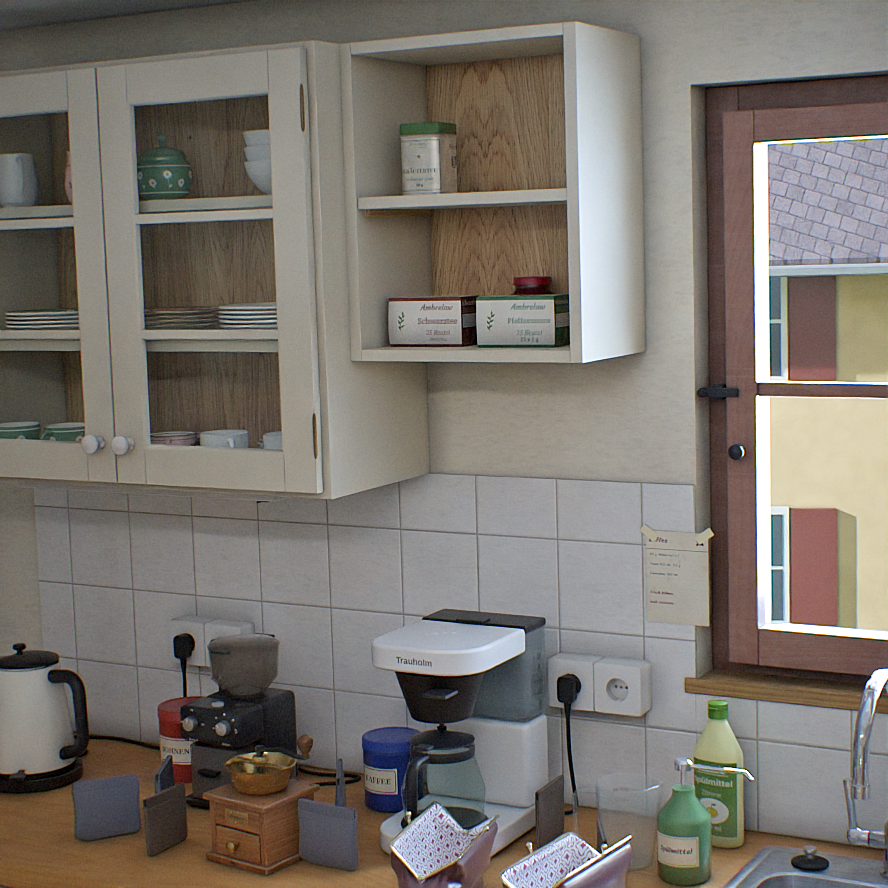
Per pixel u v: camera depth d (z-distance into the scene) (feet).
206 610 10.544
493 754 9.069
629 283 8.738
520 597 9.466
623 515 9.106
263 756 8.743
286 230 8.659
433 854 8.324
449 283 9.443
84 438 9.333
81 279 9.344
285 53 8.538
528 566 9.419
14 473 9.751
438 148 8.765
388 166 9.053
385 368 9.217
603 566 9.198
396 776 9.404
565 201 8.416
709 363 9.009
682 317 8.842
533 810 9.050
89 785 9.084
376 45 8.619
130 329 9.220
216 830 8.762
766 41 8.457
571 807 9.428
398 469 9.369
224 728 9.367
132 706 10.926
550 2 8.991
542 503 9.332
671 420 8.938
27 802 9.792
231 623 10.347
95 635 11.007
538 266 9.169
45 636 11.219
